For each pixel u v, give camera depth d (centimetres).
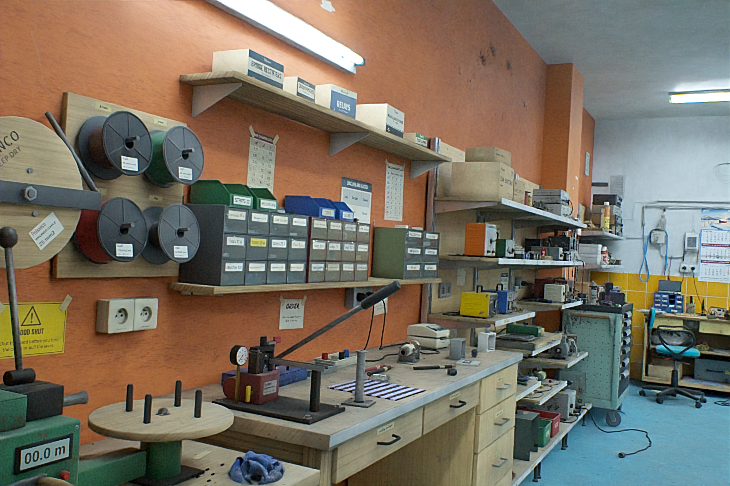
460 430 273.9
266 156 236.9
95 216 161.2
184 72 199.8
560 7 456.0
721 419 602.1
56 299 164.6
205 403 164.4
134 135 168.3
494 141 468.0
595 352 556.6
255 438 177.2
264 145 235.7
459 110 404.7
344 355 260.5
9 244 124.8
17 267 134.7
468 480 271.6
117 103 178.4
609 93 681.8
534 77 555.9
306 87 230.5
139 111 181.5
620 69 594.8
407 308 349.9
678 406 647.4
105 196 172.8
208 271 194.4
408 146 296.9
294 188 253.4
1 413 110.4
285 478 155.0
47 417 121.2
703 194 759.3
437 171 365.0
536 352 423.8
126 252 166.4
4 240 124.2
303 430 167.2
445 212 382.5
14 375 120.7
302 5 252.8
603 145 810.0
